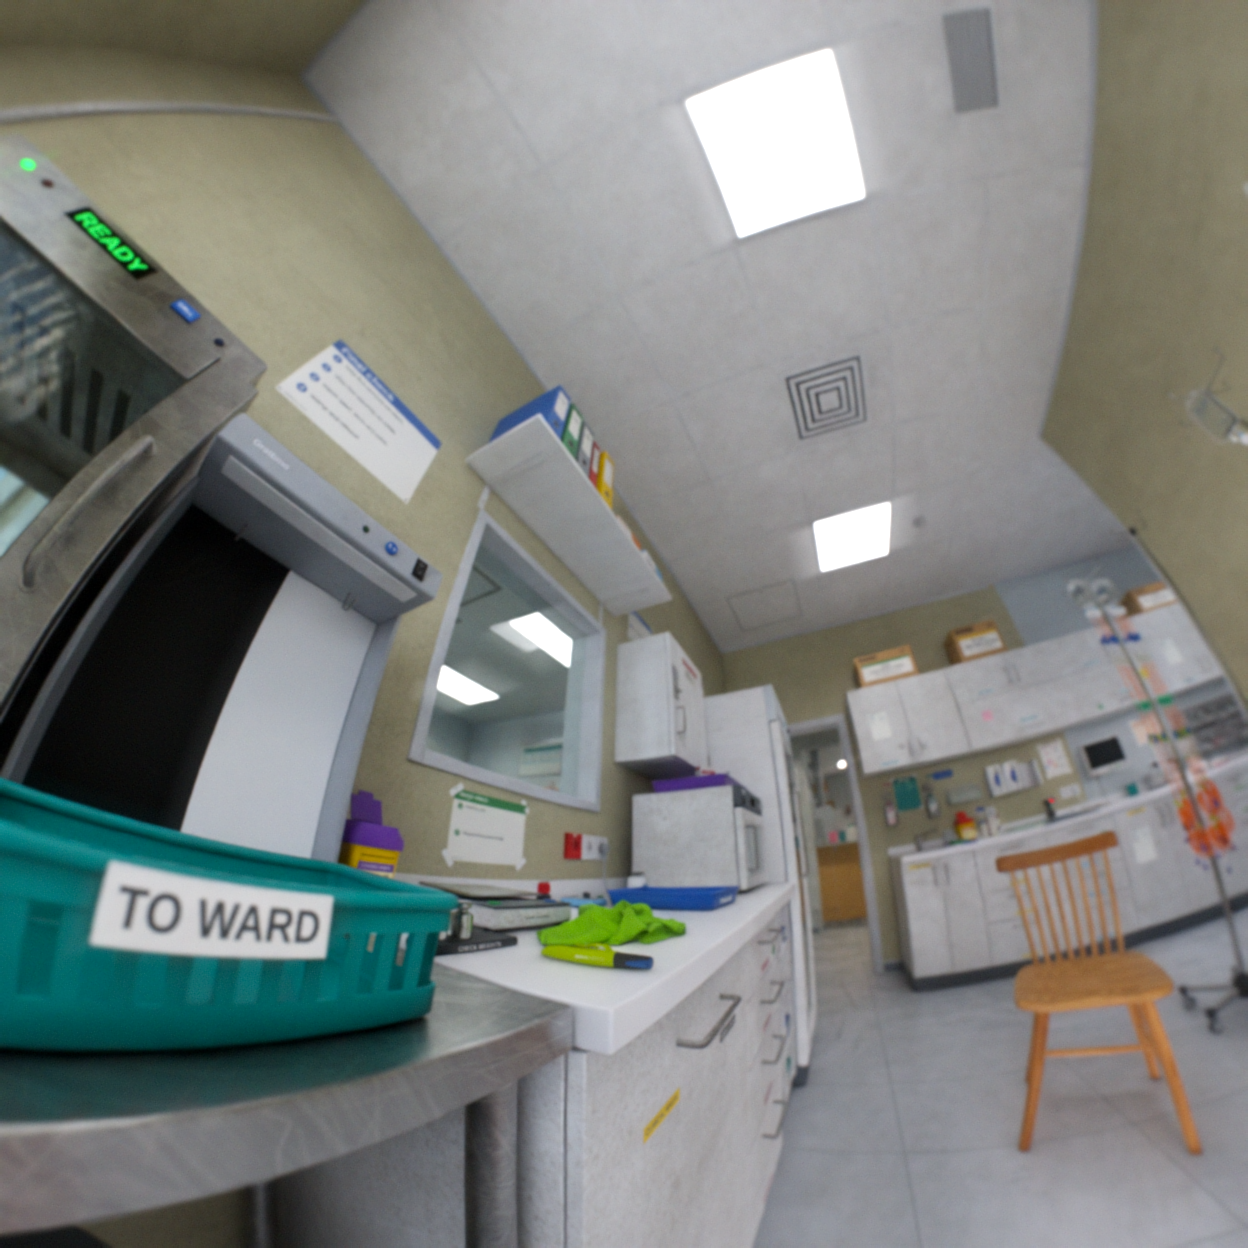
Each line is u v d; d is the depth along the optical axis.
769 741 1.794
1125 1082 0.401
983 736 2.305
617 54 0.603
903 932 2.034
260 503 0.410
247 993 0.140
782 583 3.162
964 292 1.174
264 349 0.559
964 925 1.679
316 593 0.569
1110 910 1.242
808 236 1.127
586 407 1.910
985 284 1.112
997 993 1.288
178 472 0.315
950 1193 0.357
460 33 0.494
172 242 0.340
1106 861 0.773
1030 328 1.212
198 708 0.368
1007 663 2.416
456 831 0.819
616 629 1.897
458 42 0.518
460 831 0.829
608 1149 0.195
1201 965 0.630
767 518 2.568
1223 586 0.751
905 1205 0.370
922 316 1.324
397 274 0.940
